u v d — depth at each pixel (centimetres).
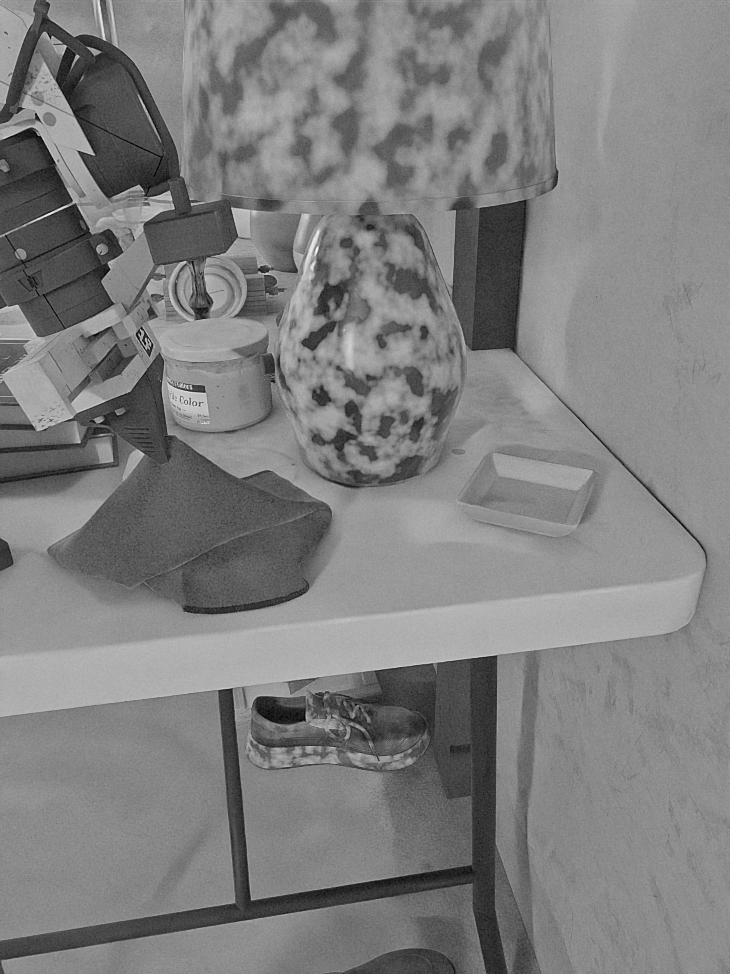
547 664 88.0
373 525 56.8
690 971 62.1
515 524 55.0
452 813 122.0
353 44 41.4
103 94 40.2
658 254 57.1
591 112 65.5
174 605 49.0
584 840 81.8
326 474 61.8
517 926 106.3
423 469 62.0
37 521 58.0
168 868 114.5
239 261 111.1
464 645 50.1
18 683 46.0
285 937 105.4
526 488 60.0
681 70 52.2
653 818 66.0
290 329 57.7
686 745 59.5
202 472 50.6
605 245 65.2
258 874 113.5
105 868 114.7
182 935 105.9
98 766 131.0
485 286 85.0
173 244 42.7
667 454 58.4
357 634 48.3
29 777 129.2
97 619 47.9
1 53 37.6
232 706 83.7
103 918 108.1
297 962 102.6
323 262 55.2
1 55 37.6
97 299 44.4
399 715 131.4
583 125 67.1
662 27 54.0
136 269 44.1
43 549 54.7
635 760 68.3
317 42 41.7
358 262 54.1
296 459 66.0
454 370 58.2
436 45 41.9
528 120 46.7
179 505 50.4
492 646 50.6
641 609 51.1
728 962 56.5
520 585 50.3
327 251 55.0
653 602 51.0
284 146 44.0
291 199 44.9
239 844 81.7
